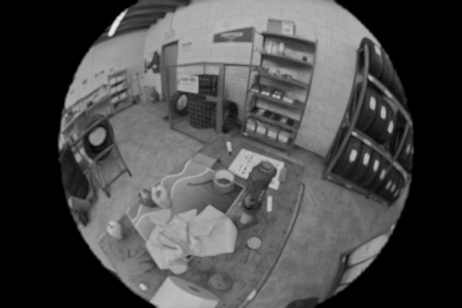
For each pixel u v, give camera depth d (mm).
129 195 1208
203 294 167
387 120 681
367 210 1135
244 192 623
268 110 2213
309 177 1791
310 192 1567
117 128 2414
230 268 325
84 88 1384
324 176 1716
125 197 1163
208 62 2381
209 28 1901
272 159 824
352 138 1238
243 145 918
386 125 712
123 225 346
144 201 420
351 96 1260
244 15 1463
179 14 1792
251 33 1684
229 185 584
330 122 1872
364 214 1095
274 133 2150
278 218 515
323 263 715
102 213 808
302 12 956
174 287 141
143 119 2810
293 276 678
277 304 386
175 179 633
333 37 995
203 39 2125
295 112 2158
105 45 1219
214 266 325
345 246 795
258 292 267
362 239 748
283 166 782
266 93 1831
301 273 688
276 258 890
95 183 1090
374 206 1141
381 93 908
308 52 1448
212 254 363
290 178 712
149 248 282
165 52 2929
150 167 1653
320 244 939
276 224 491
